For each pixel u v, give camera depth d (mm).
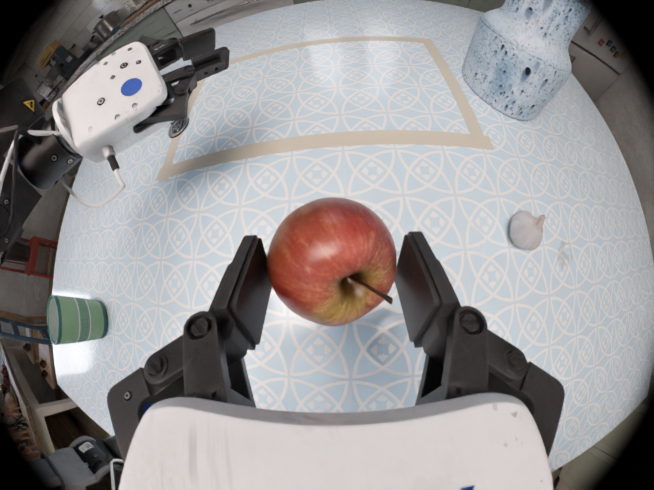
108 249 312
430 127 264
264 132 301
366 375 211
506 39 145
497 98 234
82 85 86
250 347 79
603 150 200
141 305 272
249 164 291
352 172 264
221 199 285
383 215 247
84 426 935
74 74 521
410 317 80
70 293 319
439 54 300
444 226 233
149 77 117
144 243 295
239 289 68
